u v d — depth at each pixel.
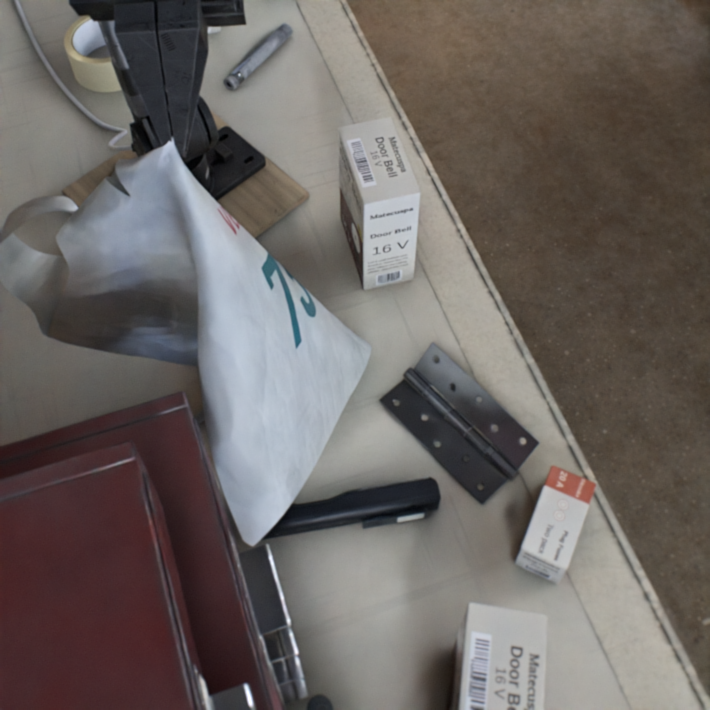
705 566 1.641
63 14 1.292
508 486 0.875
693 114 2.247
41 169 1.131
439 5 2.516
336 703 0.776
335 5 1.272
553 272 2.010
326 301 1.003
